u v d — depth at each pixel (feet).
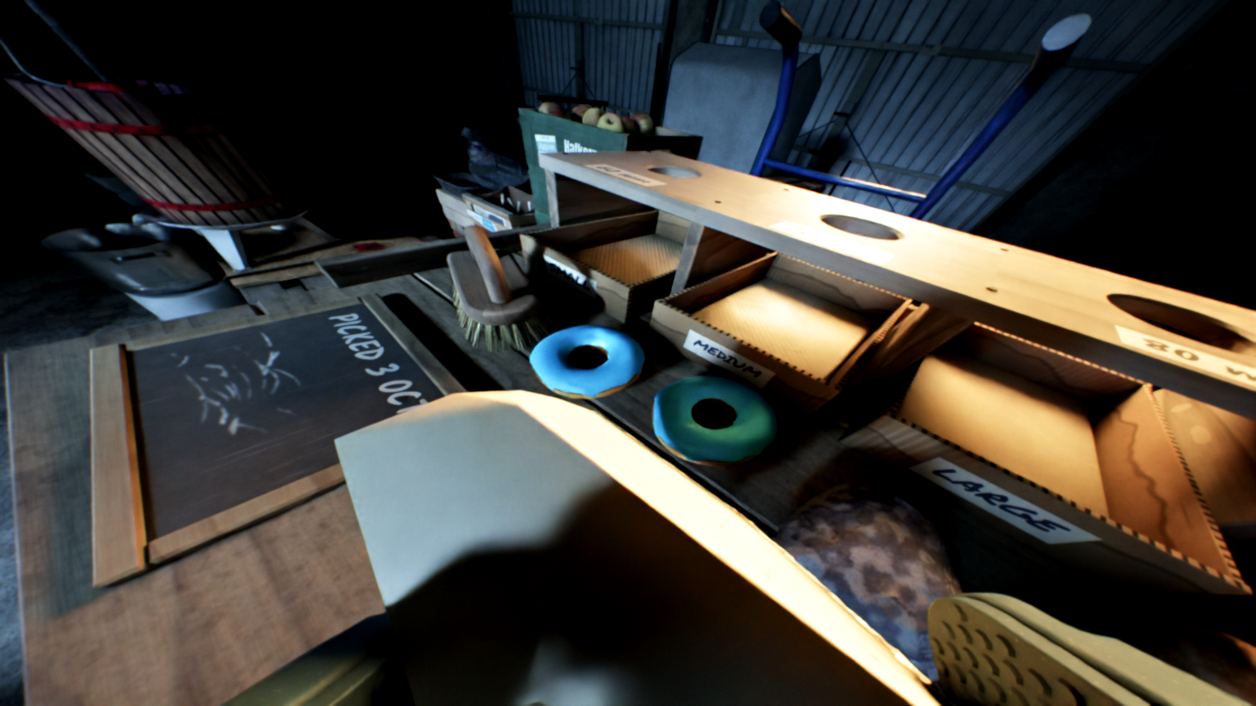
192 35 9.151
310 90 11.191
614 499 0.172
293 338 0.897
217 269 3.732
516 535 0.167
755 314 1.251
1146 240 5.312
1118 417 0.969
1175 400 0.919
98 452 0.609
